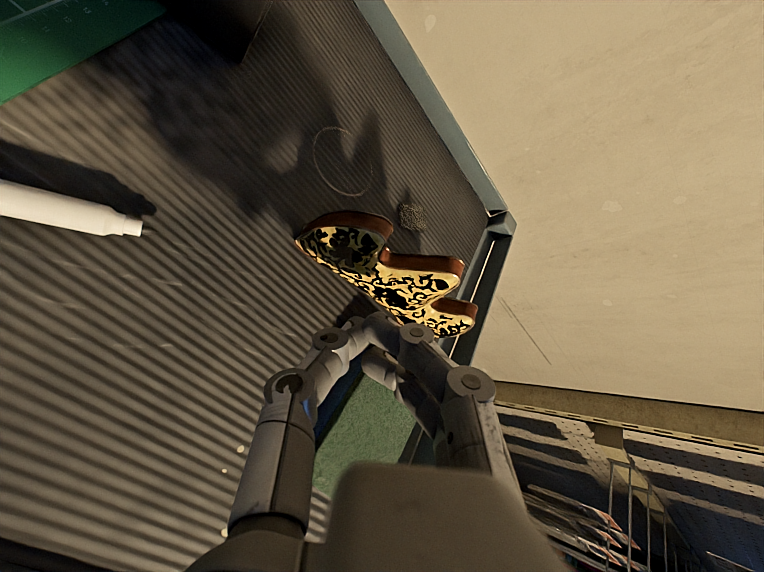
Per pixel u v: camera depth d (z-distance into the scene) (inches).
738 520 27.27
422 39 13.33
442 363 4.65
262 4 6.79
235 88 8.34
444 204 13.81
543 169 15.03
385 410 8.40
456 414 3.90
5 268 5.23
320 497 8.15
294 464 3.59
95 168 6.19
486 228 16.06
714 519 29.38
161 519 6.04
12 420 5.04
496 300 24.15
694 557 35.45
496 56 12.56
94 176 6.17
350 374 8.56
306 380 4.74
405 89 13.23
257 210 8.22
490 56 12.65
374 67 12.14
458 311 8.67
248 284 7.78
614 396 26.02
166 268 6.71
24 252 5.40
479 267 15.06
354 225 6.89
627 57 10.83
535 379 30.43
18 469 5.00
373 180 11.17
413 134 13.12
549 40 11.45
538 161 14.86
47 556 5.06
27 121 5.67
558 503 26.93
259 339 7.75
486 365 33.07
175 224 6.95
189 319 6.85
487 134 15.03
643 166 13.02
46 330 5.43
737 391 19.68
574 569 42.45
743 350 17.29
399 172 12.16
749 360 17.59
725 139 11.22
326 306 9.14
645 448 25.49
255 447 3.79
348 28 11.52
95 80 6.41
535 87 12.72
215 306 7.22
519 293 22.34
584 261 17.81
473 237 14.97
